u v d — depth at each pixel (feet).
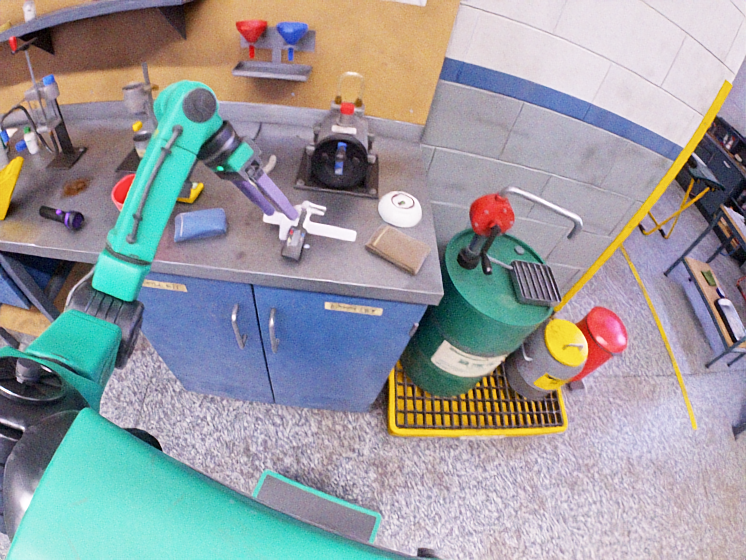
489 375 4.707
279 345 2.902
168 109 1.122
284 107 3.055
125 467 0.328
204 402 4.262
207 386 3.853
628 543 3.572
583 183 3.689
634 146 3.184
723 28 1.776
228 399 4.354
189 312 2.548
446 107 3.119
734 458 4.458
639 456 4.513
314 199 2.559
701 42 2.019
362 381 3.469
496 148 3.441
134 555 0.269
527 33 2.457
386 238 2.332
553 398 4.694
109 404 3.935
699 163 6.918
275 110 3.078
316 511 3.042
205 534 0.306
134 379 4.233
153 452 0.354
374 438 4.357
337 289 2.182
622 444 4.639
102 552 0.258
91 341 0.834
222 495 0.339
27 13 1.647
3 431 0.341
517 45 2.559
